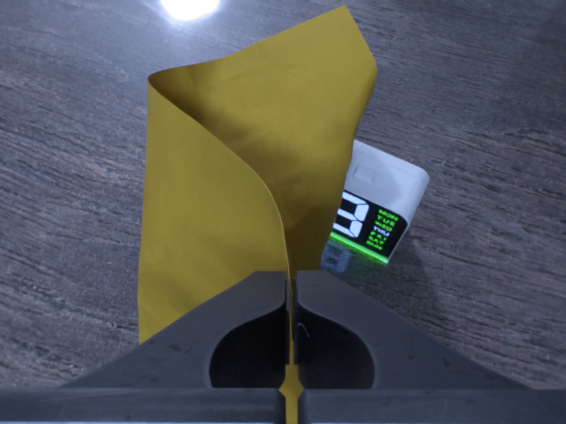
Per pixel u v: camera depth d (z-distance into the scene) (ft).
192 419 0.171
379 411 0.174
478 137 1.184
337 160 0.791
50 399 0.182
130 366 0.256
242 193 0.472
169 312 0.649
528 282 0.999
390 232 0.909
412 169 0.869
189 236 0.591
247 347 0.314
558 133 1.191
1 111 1.217
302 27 0.862
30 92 1.249
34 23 1.378
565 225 1.065
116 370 0.252
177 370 0.252
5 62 1.301
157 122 0.629
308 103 0.804
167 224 0.623
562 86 1.268
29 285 0.991
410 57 1.318
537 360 0.922
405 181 0.856
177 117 0.571
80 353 0.924
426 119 1.211
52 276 1.001
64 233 1.050
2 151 1.157
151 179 0.662
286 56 0.845
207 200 0.543
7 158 1.147
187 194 0.575
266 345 0.327
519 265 1.018
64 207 1.082
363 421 0.169
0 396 0.184
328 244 1.040
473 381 0.239
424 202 1.092
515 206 1.088
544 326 0.954
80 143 1.169
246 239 0.502
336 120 0.792
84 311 0.965
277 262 0.467
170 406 0.177
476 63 1.308
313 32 0.853
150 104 0.658
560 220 1.071
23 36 1.351
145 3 1.422
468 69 1.297
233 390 0.186
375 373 0.247
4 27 1.369
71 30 1.364
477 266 1.016
